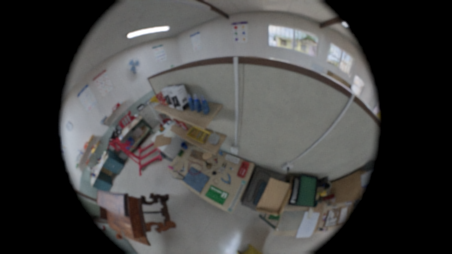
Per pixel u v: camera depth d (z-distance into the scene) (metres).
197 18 1.227
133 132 1.885
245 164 0.863
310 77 0.173
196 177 0.816
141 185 1.222
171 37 2.087
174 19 0.945
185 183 0.772
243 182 0.728
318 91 0.181
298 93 0.243
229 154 0.981
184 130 0.827
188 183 0.769
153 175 1.447
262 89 0.323
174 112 0.511
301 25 0.586
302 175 0.521
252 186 0.740
